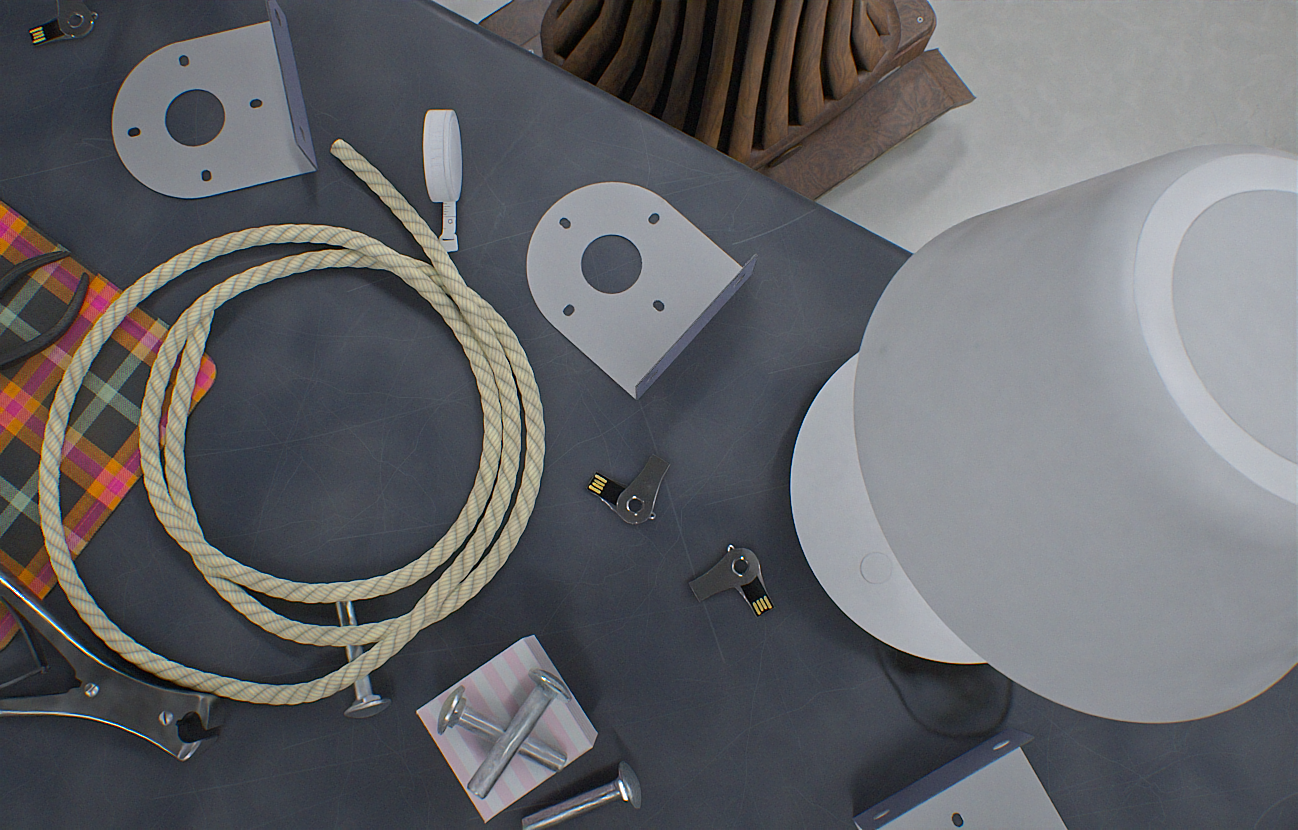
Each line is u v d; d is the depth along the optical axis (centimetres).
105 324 71.4
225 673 69.2
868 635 69.5
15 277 72.2
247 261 73.3
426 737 68.6
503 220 73.6
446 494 70.9
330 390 71.9
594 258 73.2
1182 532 34.9
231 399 71.9
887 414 42.2
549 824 66.7
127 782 68.3
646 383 69.4
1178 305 35.3
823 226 73.5
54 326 71.4
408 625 67.2
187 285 73.0
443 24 75.7
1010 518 38.3
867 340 44.6
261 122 74.6
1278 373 35.2
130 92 74.9
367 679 67.7
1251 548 34.4
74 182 74.1
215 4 76.0
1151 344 34.5
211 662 69.4
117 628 69.1
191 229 73.6
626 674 69.2
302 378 72.1
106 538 70.5
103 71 75.3
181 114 74.8
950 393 39.8
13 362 71.5
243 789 68.2
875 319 44.9
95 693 67.2
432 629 69.6
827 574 68.3
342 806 68.0
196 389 71.7
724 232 73.5
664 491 70.9
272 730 68.7
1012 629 40.1
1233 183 37.3
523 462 71.2
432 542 70.4
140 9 76.0
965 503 39.4
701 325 70.8
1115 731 68.6
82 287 72.0
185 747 66.5
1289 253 36.9
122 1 76.1
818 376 72.0
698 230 73.3
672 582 70.0
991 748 66.2
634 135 74.5
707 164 74.2
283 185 74.0
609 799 66.5
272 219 73.7
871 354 44.0
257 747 68.6
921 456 40.7
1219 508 34.0
